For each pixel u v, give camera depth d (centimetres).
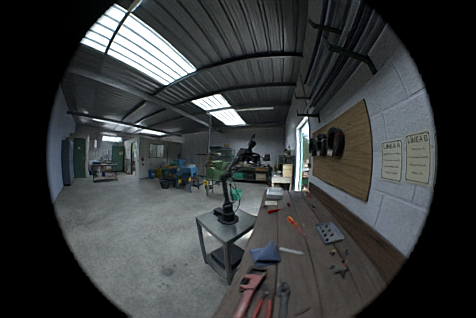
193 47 112.2
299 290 16.0
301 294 13.8
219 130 635.5
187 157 760.6
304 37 82.3
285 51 120.5
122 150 508.3
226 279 65.9
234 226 85.1
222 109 362.8
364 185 36.4
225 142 675.3
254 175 561.2
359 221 31.4
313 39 64.8
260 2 42.5
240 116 451.6
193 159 743.2
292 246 43.9
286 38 93.9
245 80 218.8
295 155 275.1
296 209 89.6
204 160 715.8
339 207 57.5
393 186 14.7
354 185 46.5
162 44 86.0
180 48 107.1
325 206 81.4
